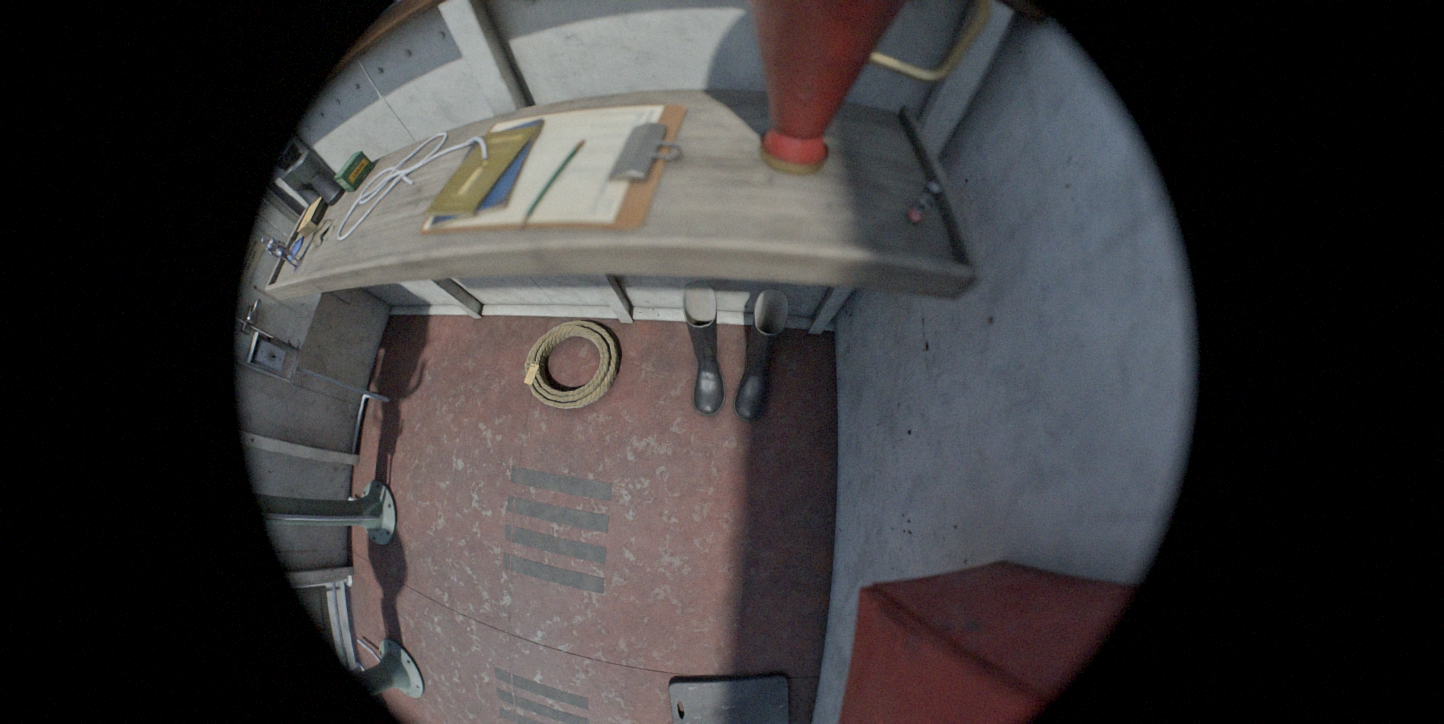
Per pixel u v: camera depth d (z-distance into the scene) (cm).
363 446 103.6
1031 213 29.2
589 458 104.6
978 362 41.8
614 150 32.3
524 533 95.6
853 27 14.6
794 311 115.8
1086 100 15.2
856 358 95.0
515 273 30.9
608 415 109.3
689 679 78.9
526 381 106.5
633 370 114.4
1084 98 15.4
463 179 31.1
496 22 27.5
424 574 87.3
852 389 96.6
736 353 115.9
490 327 121.4
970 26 12.3
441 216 29.8
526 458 104.3
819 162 30.1
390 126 39.3
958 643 14.7
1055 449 25.6
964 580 26.1
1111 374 18.9
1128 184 13.9
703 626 86.3
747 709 72.9
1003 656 11.2
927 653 15.8
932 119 36.2
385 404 110.5
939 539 44.8
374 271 28.9
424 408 110.1
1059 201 24.1
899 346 68.5
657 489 101.4
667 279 102.0
